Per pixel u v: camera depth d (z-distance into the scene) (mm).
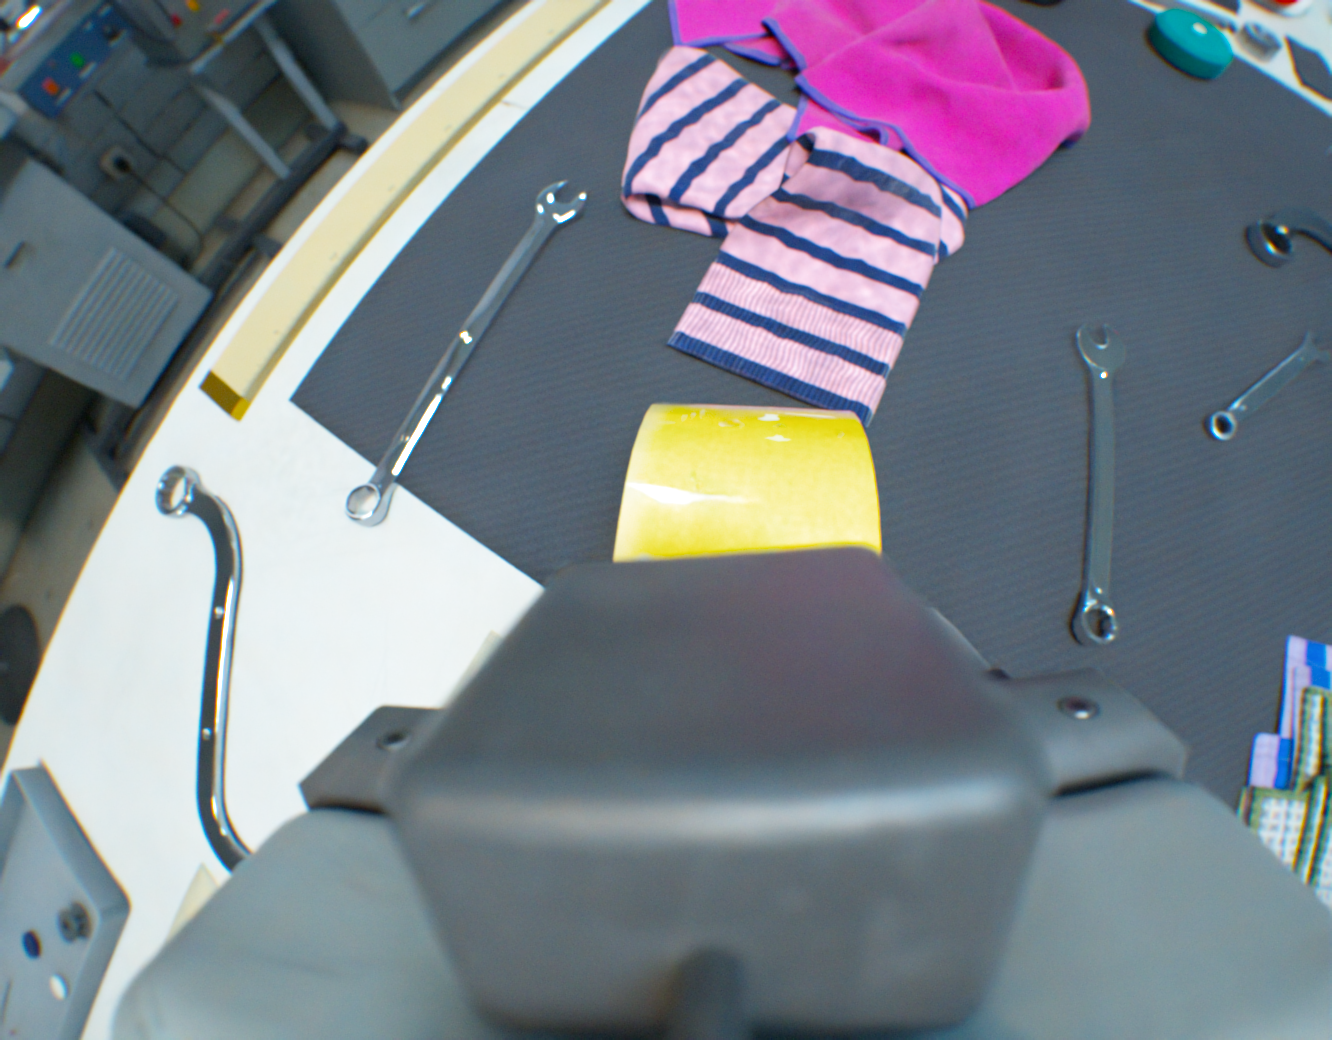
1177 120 235
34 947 188
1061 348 210
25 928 194
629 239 249
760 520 105
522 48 295
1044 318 214
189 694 222
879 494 205
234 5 957
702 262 241
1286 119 227
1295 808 135
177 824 205
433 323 250
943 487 203
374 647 216
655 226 249
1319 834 126
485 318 241
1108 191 227
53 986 180
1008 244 225
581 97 280
